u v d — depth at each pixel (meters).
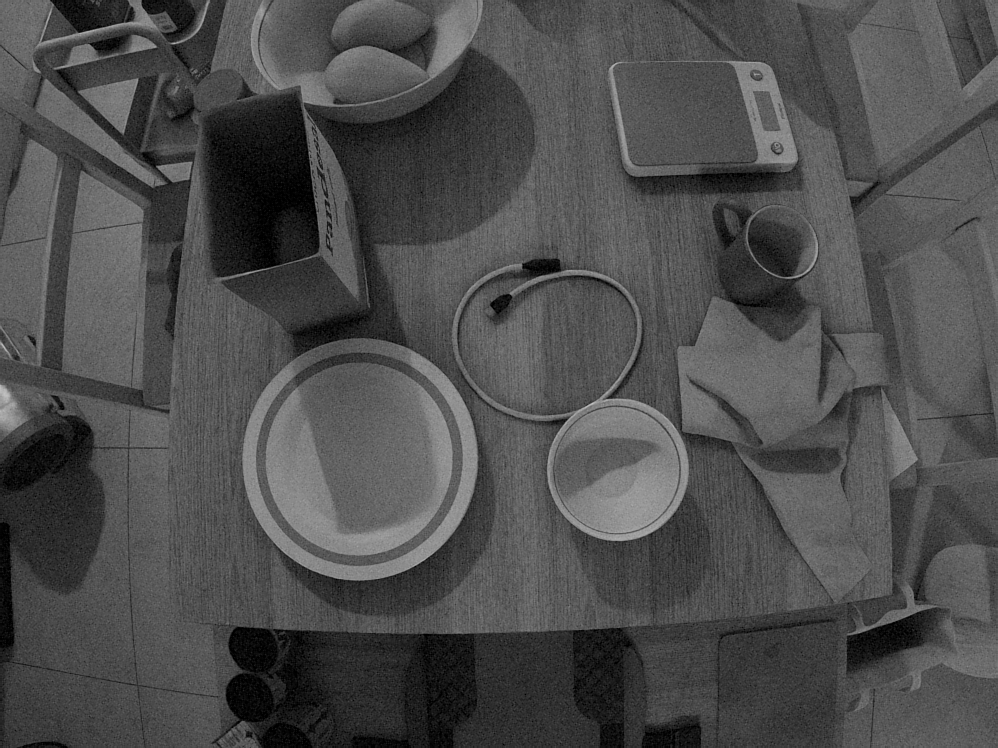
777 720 0.832
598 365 0.645
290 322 0.614
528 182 0.683
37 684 1.289
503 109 0.701
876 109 1.501
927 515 1.310
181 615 0.610
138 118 1.103
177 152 1.071
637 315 0.648
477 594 0.609
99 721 1.272
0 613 1.276
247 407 0.648
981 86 1.410
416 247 0.673
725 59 0.708
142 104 1.110
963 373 1.367
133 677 1.293
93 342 1.444
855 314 0.647
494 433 0.636
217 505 0.630
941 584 1.173
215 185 0.518
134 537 1.355
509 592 0.608
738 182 0.678
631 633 0.870
